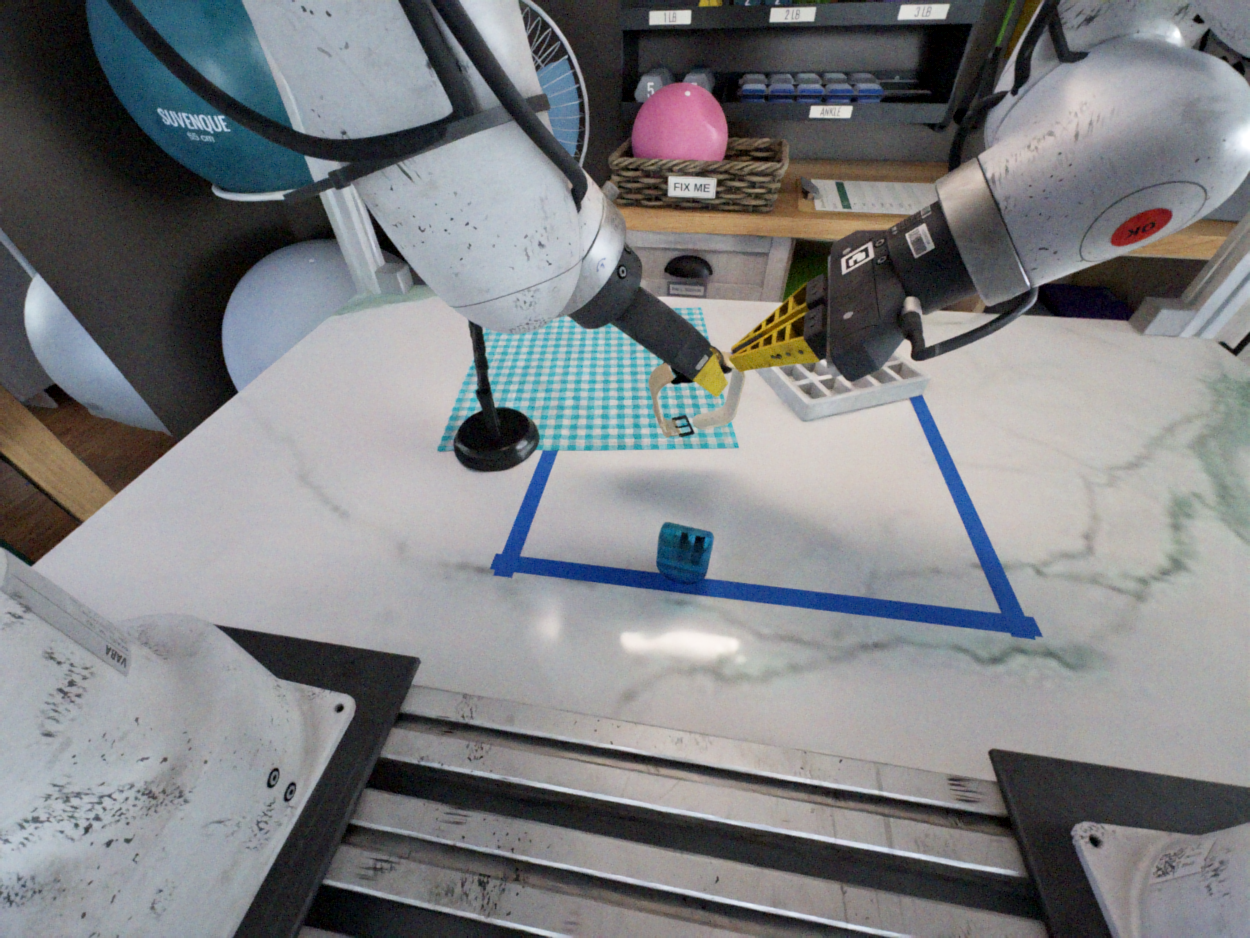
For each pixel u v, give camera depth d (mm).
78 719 170
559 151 173
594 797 256
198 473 498
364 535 435
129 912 173
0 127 983
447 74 140
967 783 255
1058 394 556
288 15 134
